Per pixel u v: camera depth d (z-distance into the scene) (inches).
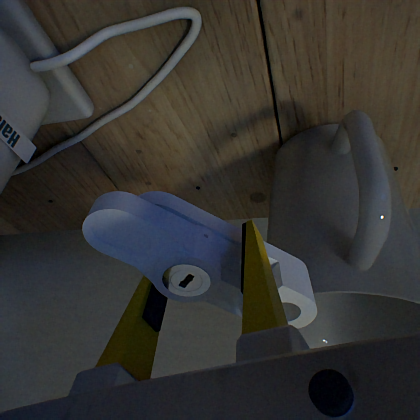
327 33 7.48
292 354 2.43
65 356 16.54
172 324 15.96
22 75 7.41
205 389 2.52
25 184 13.14
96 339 16.60
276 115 9.70
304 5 7.10
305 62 8.04
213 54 8.12
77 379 4.11
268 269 4.52
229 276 4.95
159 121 9.90
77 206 13.90
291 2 7.08
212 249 4.89
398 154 9.92
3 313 19.03
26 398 15.90
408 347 2.12
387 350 2.16
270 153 10.40
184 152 10.78
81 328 17.16
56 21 7.96
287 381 2.29
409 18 7.12
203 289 4.94
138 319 4.63
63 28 8.07
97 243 4.87
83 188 12.93
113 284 18.15
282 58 8.02
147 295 4.97
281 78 8.41
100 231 4.79
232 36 7.74
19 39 7.80
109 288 18.07
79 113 9.28
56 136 10.90
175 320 16.03
